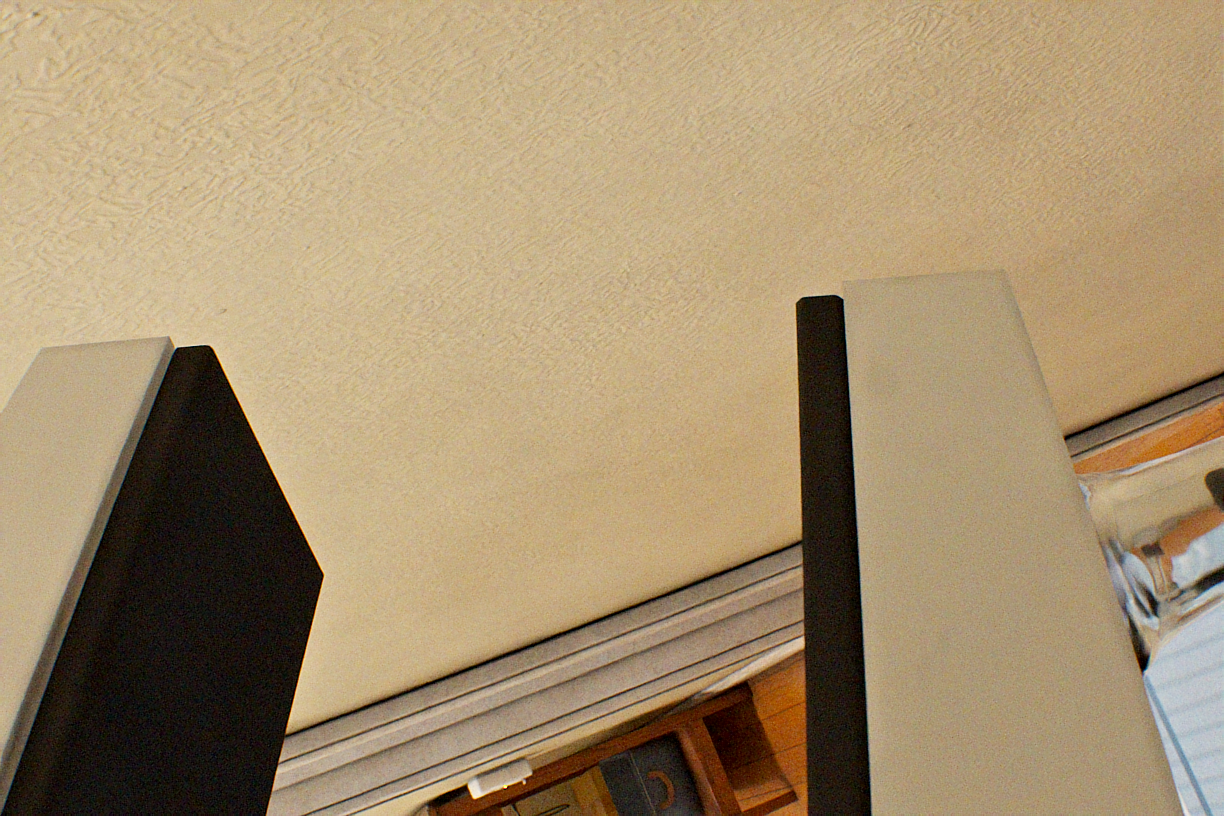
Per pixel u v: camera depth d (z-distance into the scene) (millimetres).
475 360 437
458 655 1054
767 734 3346
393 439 479
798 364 58
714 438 688
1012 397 54
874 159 410
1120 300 787
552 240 371
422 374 429
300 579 73
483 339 422
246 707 65
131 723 54
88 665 52
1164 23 398
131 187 261
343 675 924
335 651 825
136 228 276
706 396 601
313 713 1042
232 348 352
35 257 269
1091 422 1327
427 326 393
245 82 244
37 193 248
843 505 52
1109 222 600
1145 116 476
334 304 352
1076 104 435
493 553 735
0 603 54
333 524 551
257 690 66
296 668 71
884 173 425
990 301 57
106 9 209
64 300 291
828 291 524
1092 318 804
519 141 310
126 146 247
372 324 375
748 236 430
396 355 404
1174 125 500
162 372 63
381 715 1115
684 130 339
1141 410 1372
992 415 53
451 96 279
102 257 281
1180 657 424
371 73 259
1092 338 870
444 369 433
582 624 1178
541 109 300
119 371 63
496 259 368
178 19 219
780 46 317
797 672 3065
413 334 394
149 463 59
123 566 55
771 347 567
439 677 1133
